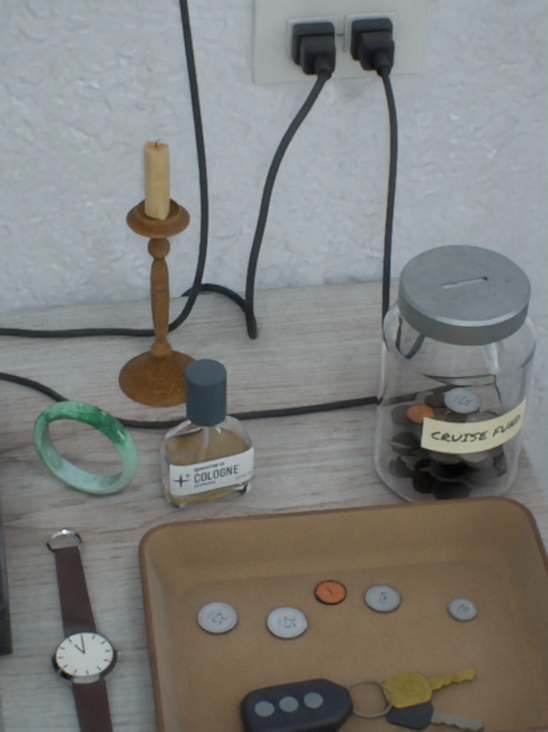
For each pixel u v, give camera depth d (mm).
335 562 1116
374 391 1247
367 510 1110
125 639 1074
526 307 1083
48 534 1138
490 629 1081
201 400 1107
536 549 1091
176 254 1318
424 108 1273
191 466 1133
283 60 1222
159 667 1017
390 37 1195
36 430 1143
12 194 1261
